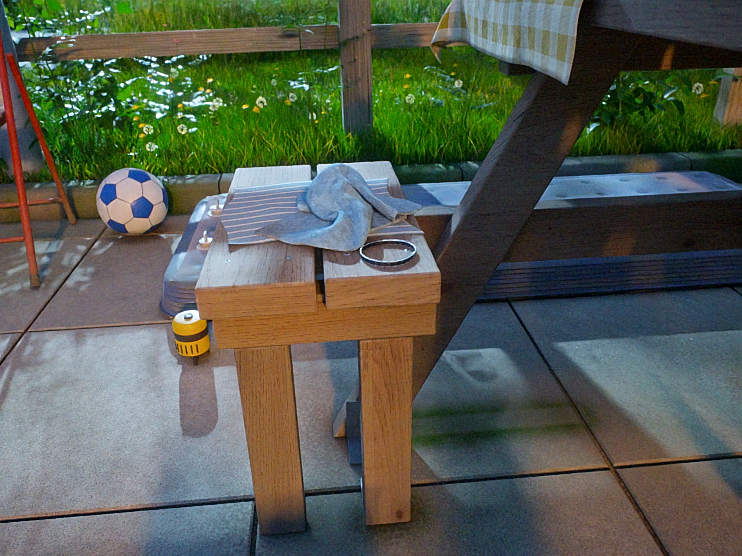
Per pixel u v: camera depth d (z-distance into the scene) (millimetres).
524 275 1550
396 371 810
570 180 2112
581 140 2393
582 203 1018
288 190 976
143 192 1902
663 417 1152
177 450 1099
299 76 3993
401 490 907
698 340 1386
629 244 1043
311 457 1077
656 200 1024
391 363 803
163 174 2309
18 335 1468
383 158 2416
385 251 757
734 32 391
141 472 1052
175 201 2195
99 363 1352
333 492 1011
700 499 973
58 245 1957
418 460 1065
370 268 714
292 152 2353
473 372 1294
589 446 1087
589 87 871
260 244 785
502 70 914
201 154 2505
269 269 717
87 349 1404
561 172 2289
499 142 918
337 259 739
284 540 920
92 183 2208
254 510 980
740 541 901
